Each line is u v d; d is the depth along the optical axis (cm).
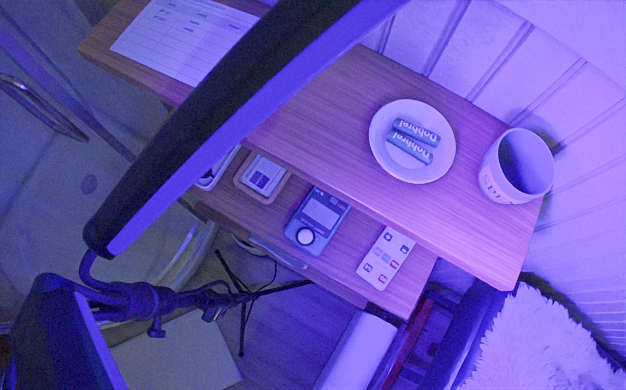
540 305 46.8
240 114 10.3
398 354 74.8
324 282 86.3
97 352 10.9
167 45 33.5
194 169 11.8
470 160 30.2
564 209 36.7
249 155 55.3
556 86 24.1
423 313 77.3
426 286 117.2
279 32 8.9
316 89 32.1
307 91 32.0
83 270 21.0
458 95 32.3
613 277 41.2
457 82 30.9
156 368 128.6
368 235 53.5
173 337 132.2
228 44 33.5
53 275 14.2
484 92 29.9
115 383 9.7
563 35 18.9
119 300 25.6
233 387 128.2
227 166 55.8
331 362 89.4
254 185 54.5
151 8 35.2
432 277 101.5
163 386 126.4
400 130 29.7
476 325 50.4
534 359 40.7
